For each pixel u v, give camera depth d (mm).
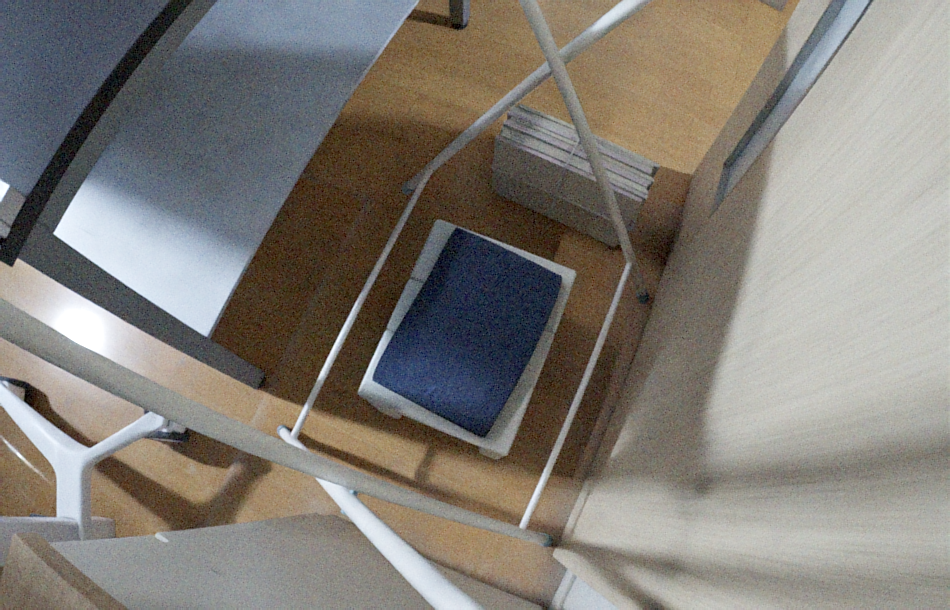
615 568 619
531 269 917
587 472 1071
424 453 1084
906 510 201
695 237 972
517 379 868
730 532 386
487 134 1278
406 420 1102
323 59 1069
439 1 1405
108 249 958
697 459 532
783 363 423
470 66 1336
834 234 403
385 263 1191
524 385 900
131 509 1042
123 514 1038
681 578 430
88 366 282
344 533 906
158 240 961
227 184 990
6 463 1058
